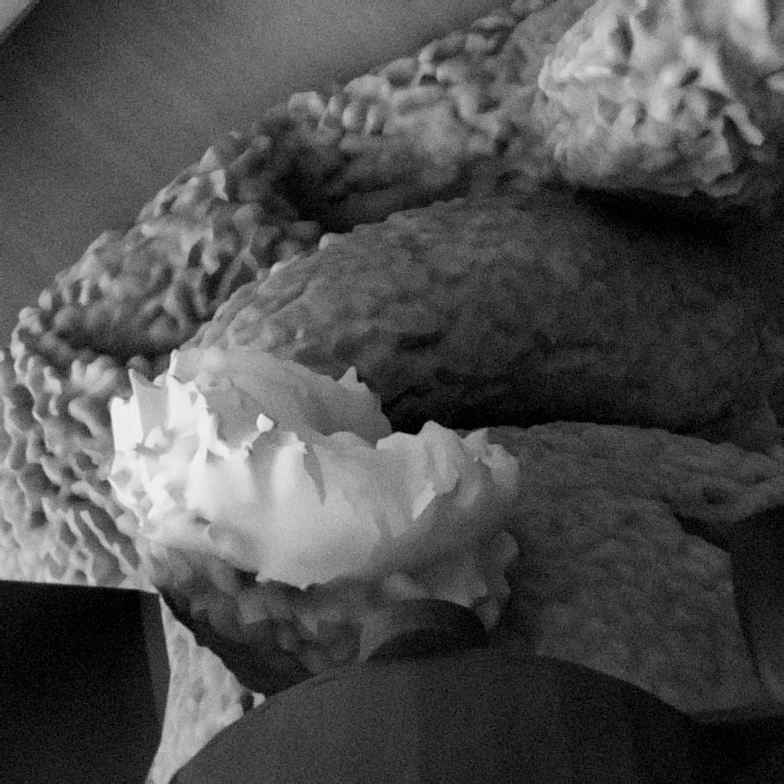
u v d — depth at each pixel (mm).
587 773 151
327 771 153
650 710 169
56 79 410
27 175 416
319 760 156
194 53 408
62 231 419
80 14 406
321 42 408
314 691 170
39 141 413
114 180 416
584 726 159
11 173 415
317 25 407
